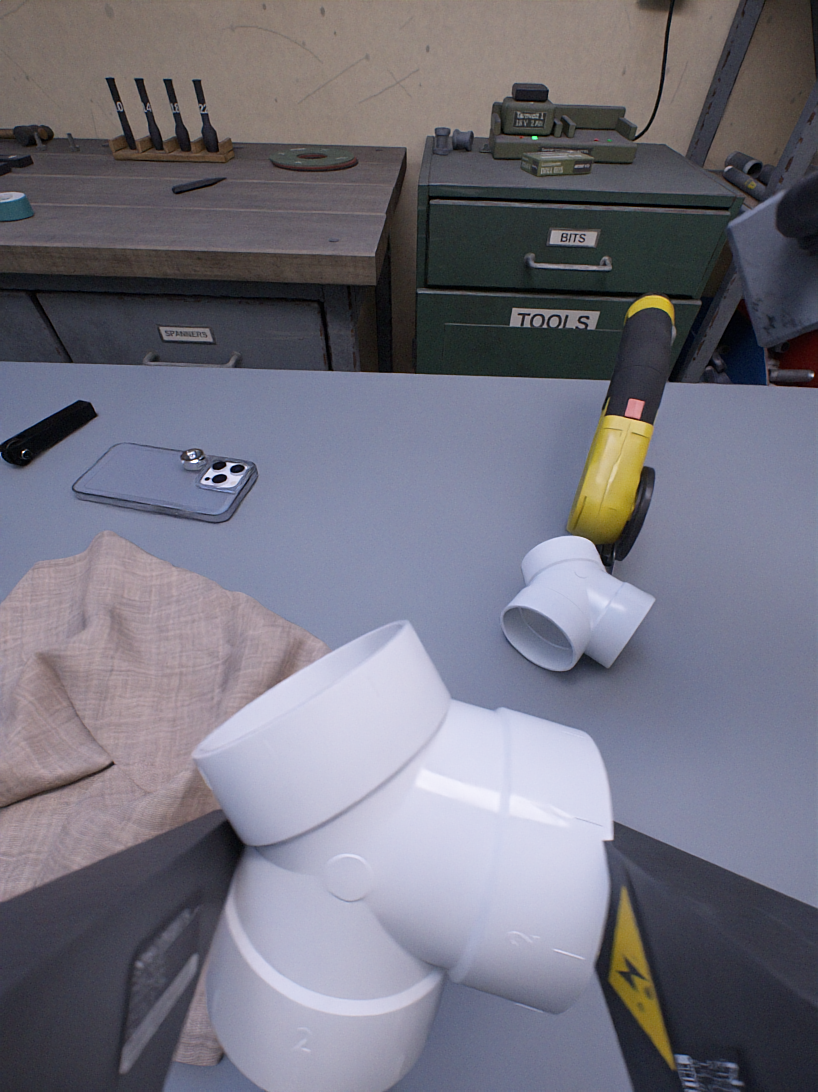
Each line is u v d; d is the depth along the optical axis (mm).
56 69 972
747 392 557
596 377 949
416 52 930
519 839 84
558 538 323
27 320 690
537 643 328
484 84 960
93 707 275
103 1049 58
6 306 676
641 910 71
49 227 631
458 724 101
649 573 374
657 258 787
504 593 359
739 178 918
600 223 754
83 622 312
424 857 84
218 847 94
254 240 607
